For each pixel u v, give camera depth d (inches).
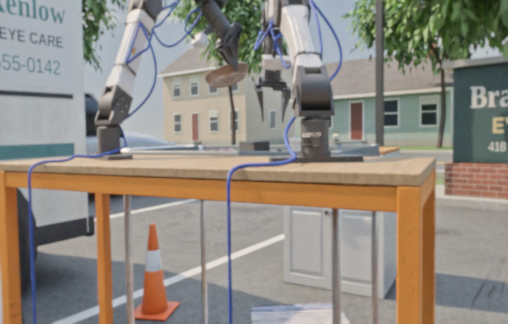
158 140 334.50
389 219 120.24
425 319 37.46
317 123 34.07
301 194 28.49
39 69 121.05
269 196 29.62
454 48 260.68
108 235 56.65
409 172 25.38
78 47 130.59
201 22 1119.92
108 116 46.23
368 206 26.42
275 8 42.56
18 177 42.77
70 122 128.88
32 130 119.77
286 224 127.59
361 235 116.20
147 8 48.24
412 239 25.22
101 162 41.23
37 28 120.42
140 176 35.80
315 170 28.06
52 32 123.93
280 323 100.58
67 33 127.63
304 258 125.10
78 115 130.95
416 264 25.17
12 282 44.72
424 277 37.34
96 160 44.64
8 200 44.26
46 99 122.84
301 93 34.61
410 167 28.54
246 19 1049.50
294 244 126.54
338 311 43.16
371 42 984.80
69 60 128.27
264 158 41.60
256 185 30.06
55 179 40.14
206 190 32.09
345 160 33.98
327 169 28.56
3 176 43.83
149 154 54.69
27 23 118.18
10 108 114.96
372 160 35.63
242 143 64.39
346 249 118.51
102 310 56.59
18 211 116.83
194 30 1076.65
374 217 58.28
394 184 25.56
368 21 913.50
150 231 107.78
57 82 125.37
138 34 48.19
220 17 58.22
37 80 120.64
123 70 46.64
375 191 26.17
